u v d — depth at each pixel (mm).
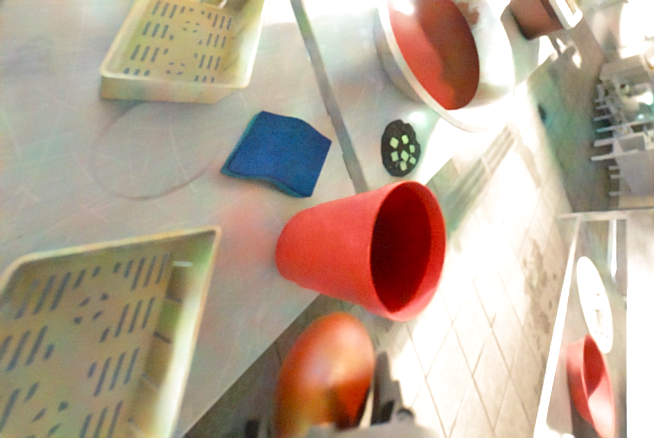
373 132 456
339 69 463
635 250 1666
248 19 347
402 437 116
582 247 1956
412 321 1143
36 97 239
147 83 242
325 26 481
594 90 4882
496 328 1407
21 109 231
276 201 325
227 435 126
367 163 425
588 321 1628
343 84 456
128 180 254
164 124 287
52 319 200
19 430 177
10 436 174
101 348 208
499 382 1293
